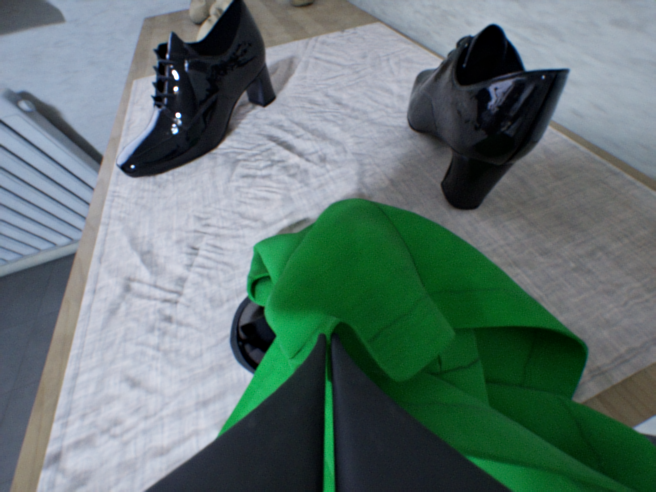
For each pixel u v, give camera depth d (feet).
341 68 1.349
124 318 0.630
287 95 1.222
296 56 1.490
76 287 0.698
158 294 0.661
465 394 0.360
